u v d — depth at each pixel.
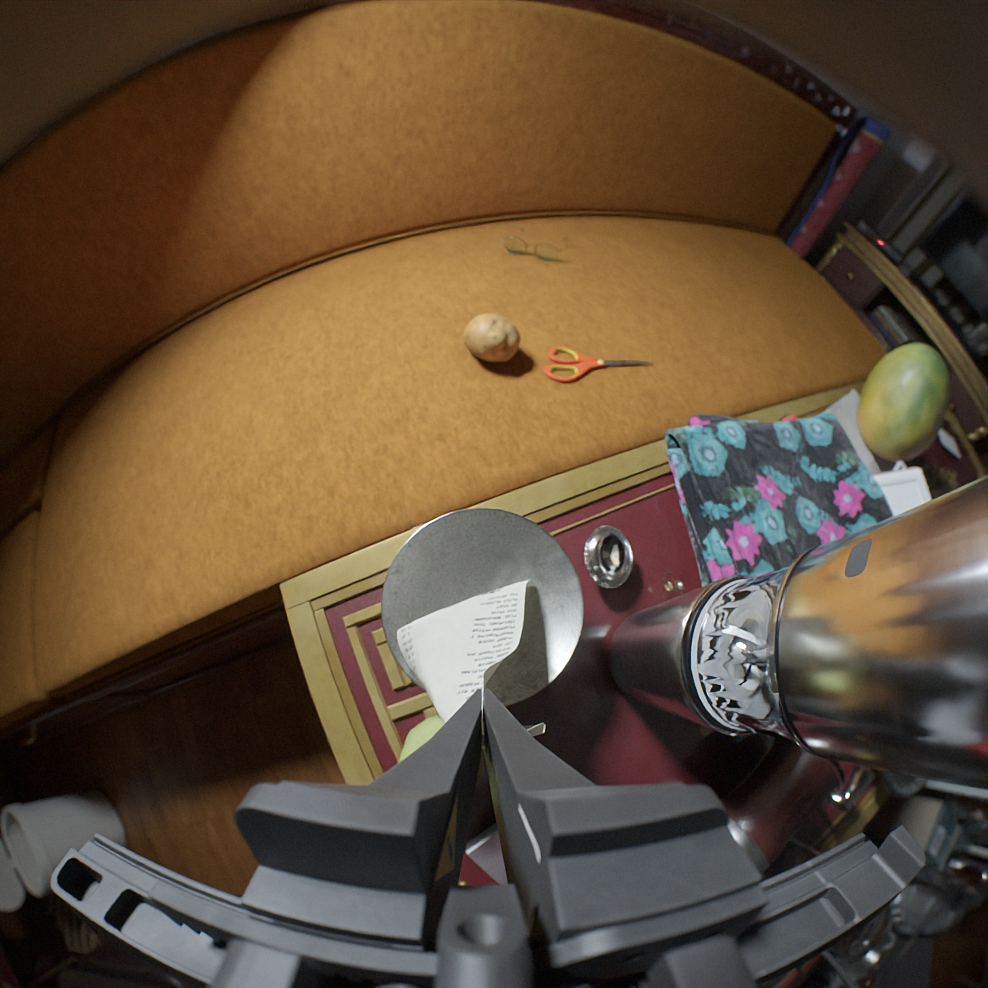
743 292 0.639
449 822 0.058
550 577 0.216
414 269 0.571
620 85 0.346
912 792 0.164
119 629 0.360
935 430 0.220
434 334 0.515
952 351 0.576
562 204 0.634
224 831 0.632
